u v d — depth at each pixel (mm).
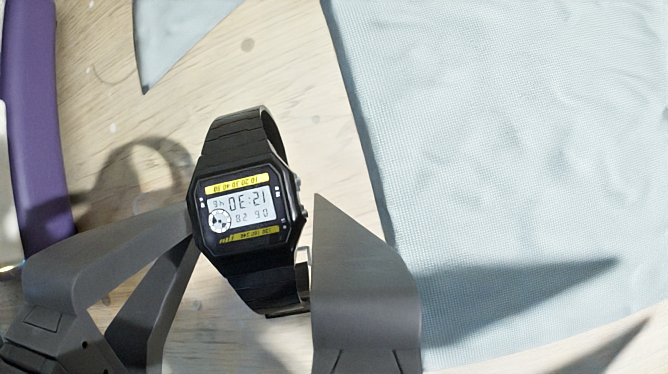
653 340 184
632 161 187
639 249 187
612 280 193
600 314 196
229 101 265
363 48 234
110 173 303
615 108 189
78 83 314
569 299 203
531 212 210
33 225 258
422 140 227
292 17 248
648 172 183
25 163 261
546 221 207
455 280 225
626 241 190
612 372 194
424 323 232
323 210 120
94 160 309
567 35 195
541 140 206
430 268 229
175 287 119
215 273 275
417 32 223
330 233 100
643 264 185
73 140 318
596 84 192
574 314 201
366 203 241
